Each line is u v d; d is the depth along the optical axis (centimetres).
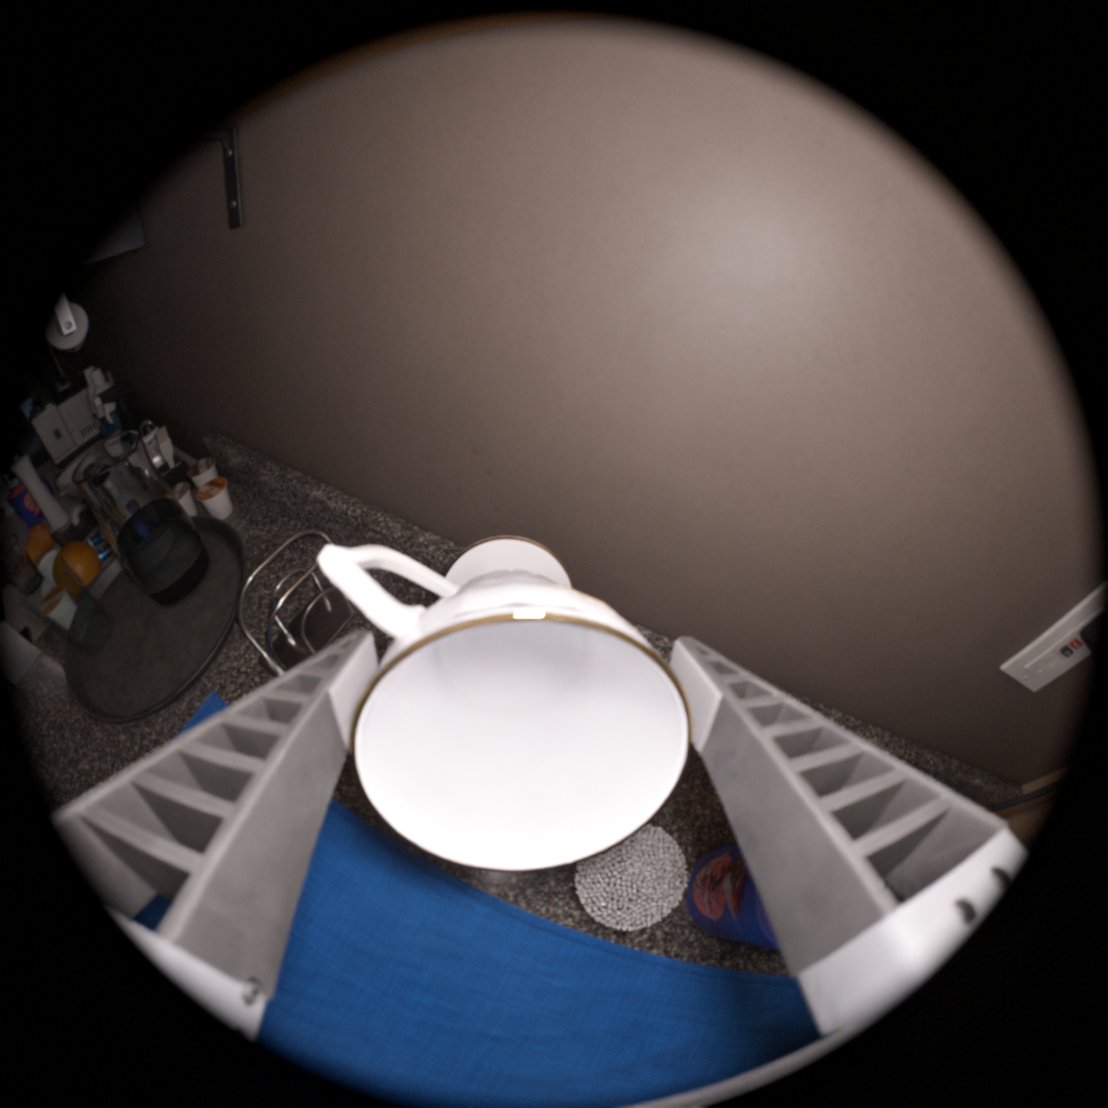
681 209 12.5
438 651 15.2
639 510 25.5
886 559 18.9
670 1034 15.2
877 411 14.4
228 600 34.8
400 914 20.4
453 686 15.5
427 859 23.9
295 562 40.3
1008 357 8.5
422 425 28.3
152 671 27.1
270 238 20.0
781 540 22.0
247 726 5.6
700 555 25.7
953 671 20.3
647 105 9.1
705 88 7.7
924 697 23.3
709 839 27.1
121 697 24.1
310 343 26.7
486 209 15.5
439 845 9.1
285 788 5.1
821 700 29.3
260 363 30.9
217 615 33.4
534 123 11.2
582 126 10.8
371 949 18.0
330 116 12.0
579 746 13.3
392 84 10.2
